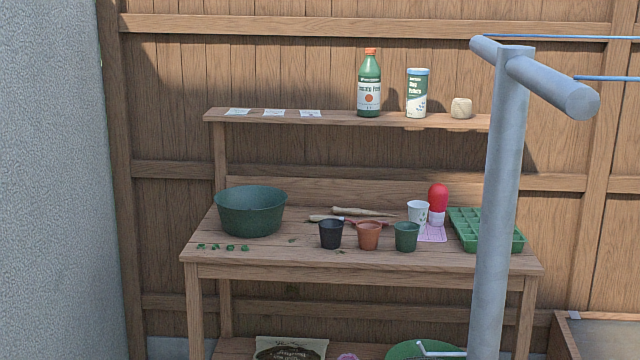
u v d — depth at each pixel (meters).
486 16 2.407
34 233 2.028
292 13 2.447
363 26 2.410
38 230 2.053
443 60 2.470
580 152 2.552
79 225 2.360
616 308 2.756
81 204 2.371
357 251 2.145
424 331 2.849
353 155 2.613
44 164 2.078
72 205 2.296
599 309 2.765
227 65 2.524
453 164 2.599
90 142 2.434
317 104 2.553
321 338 2.891
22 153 1.939
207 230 2.306
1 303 1.849
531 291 2.075
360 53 2.481
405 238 2.119
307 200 2.544
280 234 2.276
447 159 2.591
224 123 2.486
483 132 2.550
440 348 2.647
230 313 2.746
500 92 0.707
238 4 2.449
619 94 2.424
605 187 2.542
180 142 2.637
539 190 2.573
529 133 2.541
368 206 2.537
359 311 2.794
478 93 2.500
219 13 2.463
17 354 1.948
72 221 2.300
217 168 2.540
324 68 2.505
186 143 2.640
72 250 2.308
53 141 2.135
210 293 2.852
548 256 2.700
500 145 0.721
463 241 2.189
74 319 2.344
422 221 2.263
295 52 2.493
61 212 2.211
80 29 2.315
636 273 2.701
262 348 2.625
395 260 2.081
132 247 2.751
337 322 2.861
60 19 2.157
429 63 2.475
